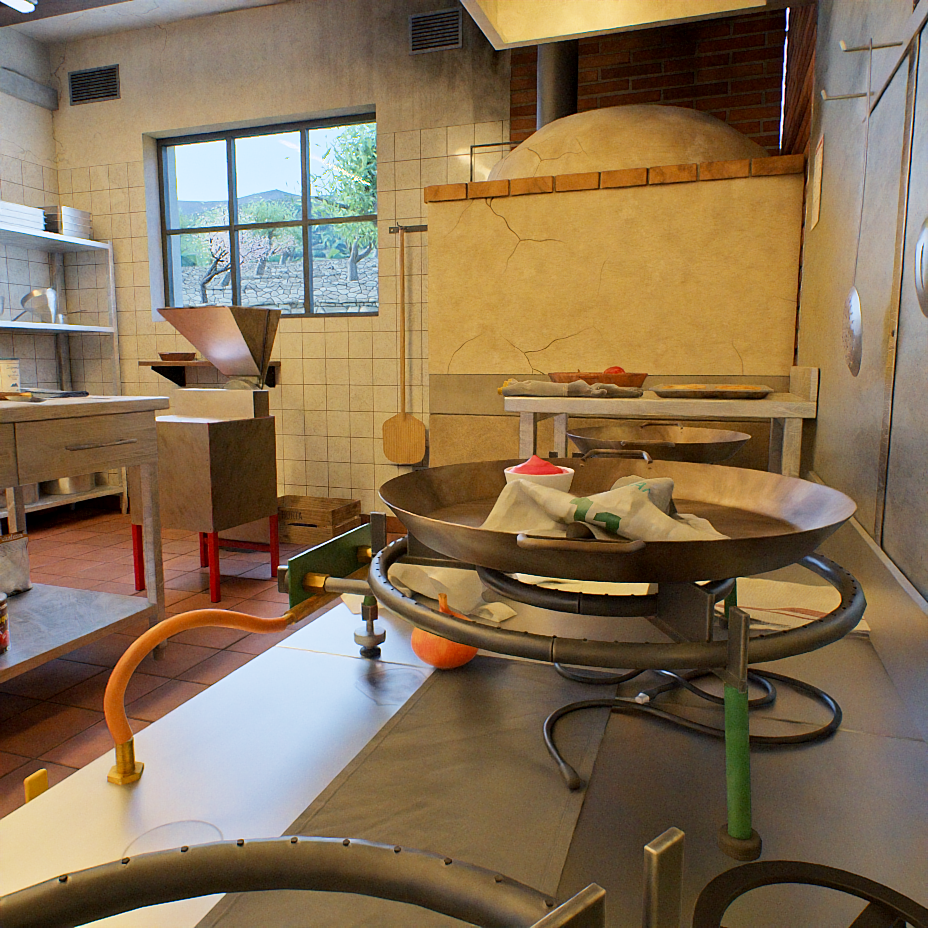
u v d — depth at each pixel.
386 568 0.822
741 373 2.379
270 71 4.220
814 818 0.604
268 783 0.655
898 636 0.842
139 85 4.523
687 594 0.631
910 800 0.629
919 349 0.869
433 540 0.695
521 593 0.735
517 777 0.662
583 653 0.583
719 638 0.999
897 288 0.979
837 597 1.144
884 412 1.022
